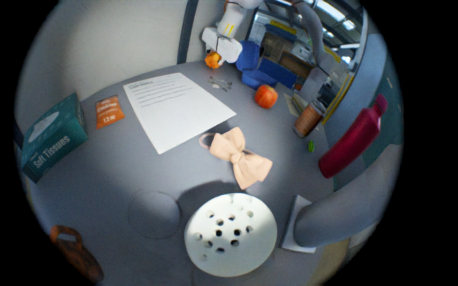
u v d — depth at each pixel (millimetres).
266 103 360
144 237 97
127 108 249
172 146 210
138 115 241
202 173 188
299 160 251
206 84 407
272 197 175
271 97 345
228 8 284
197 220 100
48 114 94
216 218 105
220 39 391
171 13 347
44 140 65
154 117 248
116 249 66
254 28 7315
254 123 311
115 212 107
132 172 159
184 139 226
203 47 660
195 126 256
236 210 114
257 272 73
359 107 402
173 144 213
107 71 306
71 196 83
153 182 158
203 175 186
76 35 122
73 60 165
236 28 345
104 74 302
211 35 422
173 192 156
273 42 9034
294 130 327
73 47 139
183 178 175
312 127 275
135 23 272
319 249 75
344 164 166
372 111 88
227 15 302
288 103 483
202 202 155
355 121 145
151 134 216
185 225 126
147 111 255
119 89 294
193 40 559
